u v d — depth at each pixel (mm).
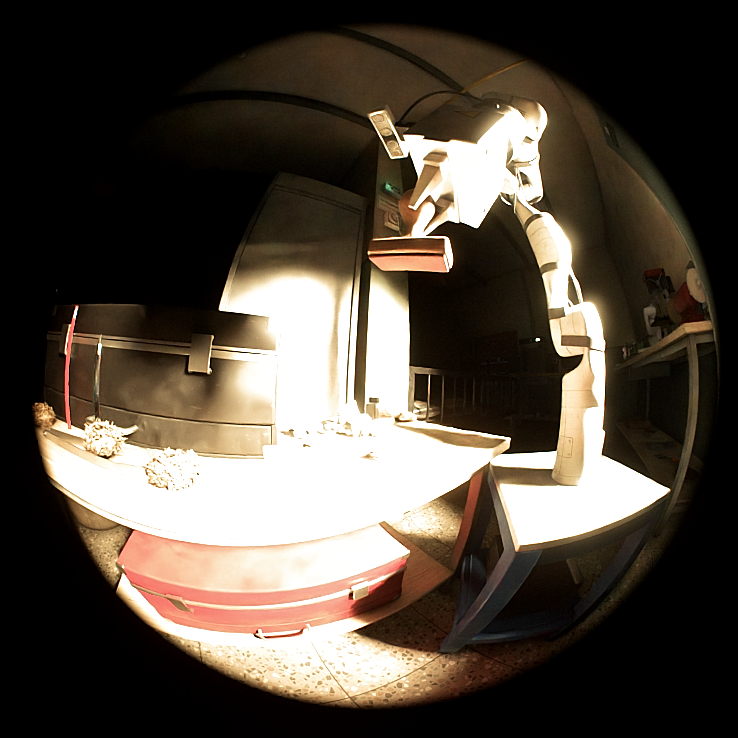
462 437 383
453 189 116
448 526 655
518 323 3043
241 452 205
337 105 607
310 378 641
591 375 188
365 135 995
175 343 165
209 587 75
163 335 154
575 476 178
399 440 377
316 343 660
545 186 1043
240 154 901
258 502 125
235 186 1333
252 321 227
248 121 523
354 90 447
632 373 666
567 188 873
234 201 1574
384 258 133
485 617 85
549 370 2489
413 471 226
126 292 1133
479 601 114
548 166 753
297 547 240
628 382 1185
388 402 746
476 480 339
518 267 2906
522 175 241
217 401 195
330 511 137
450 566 313
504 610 102
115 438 67
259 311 558
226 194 1402
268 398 233
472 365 3932
